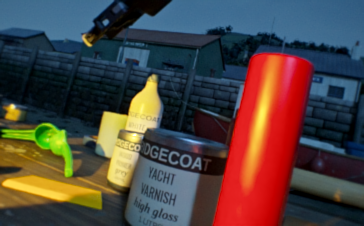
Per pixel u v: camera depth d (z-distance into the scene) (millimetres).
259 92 222
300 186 632
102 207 383
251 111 224
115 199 427
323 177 620
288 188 223
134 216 313
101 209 375
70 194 385
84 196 391
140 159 328
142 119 647
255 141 218
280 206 217
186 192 297
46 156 595
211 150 305
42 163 533
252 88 228
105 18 486
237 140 231
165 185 298
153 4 477
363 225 627
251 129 221
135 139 469
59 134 604
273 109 215
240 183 220
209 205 313
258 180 214
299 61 216
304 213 623
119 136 488
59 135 602
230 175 229
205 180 304
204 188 304
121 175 469
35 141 728
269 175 213
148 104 650
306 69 218
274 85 217
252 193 214
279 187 215
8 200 328
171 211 296
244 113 230
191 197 299
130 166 467
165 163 301
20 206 321
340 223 599
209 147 305
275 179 214
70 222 314
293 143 218
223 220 225
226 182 232
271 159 213
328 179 615
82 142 893
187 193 298
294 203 711
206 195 307
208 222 317
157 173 303
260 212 212
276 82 216
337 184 604
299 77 216
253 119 222
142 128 647
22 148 613
